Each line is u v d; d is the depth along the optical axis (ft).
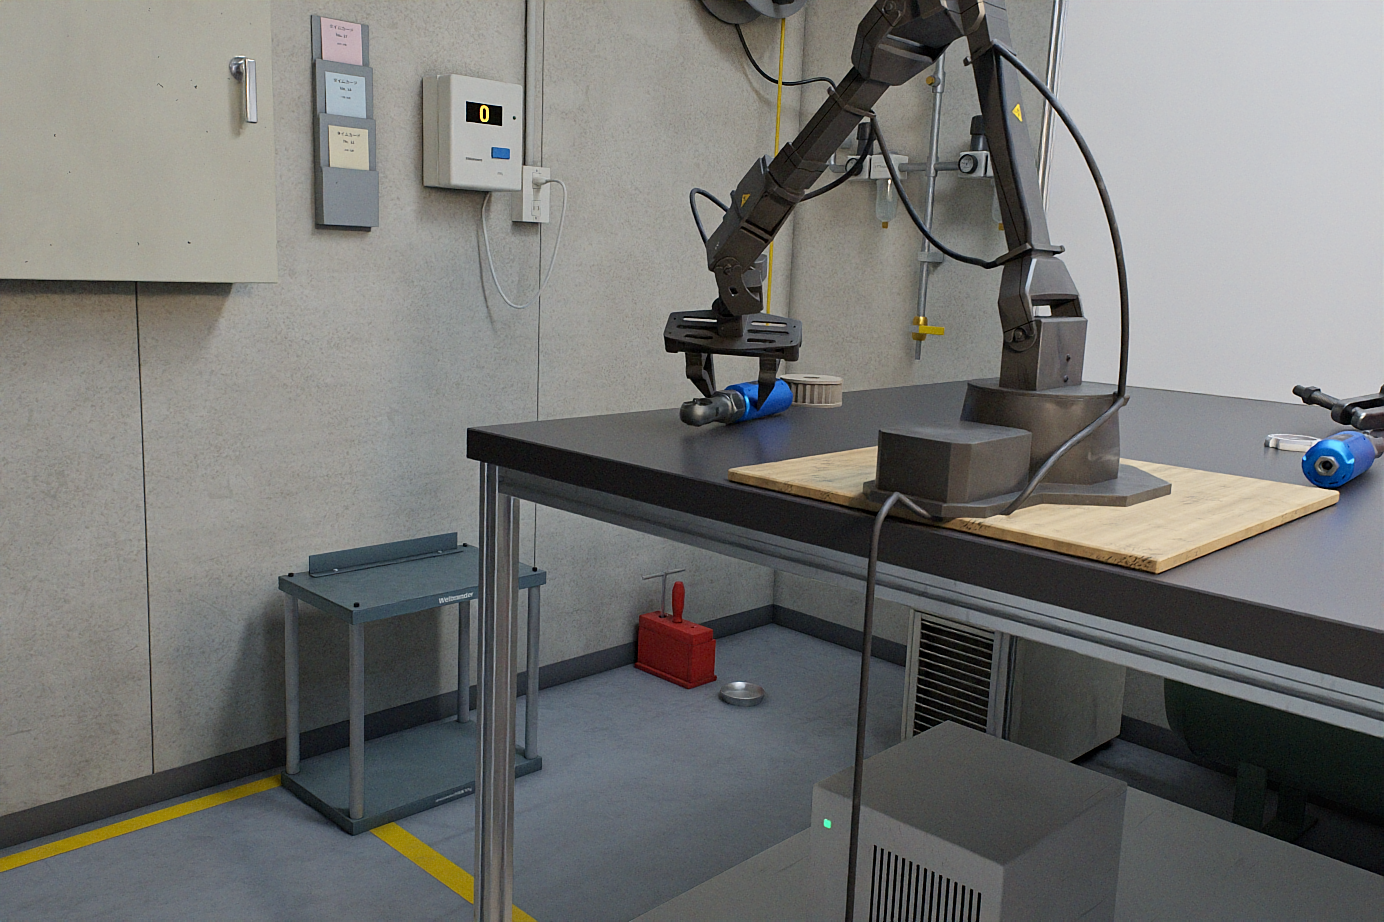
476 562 8.131
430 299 8.400
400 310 8.245
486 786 4.307
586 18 9.001
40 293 6.658
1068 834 4.654
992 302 9.632
